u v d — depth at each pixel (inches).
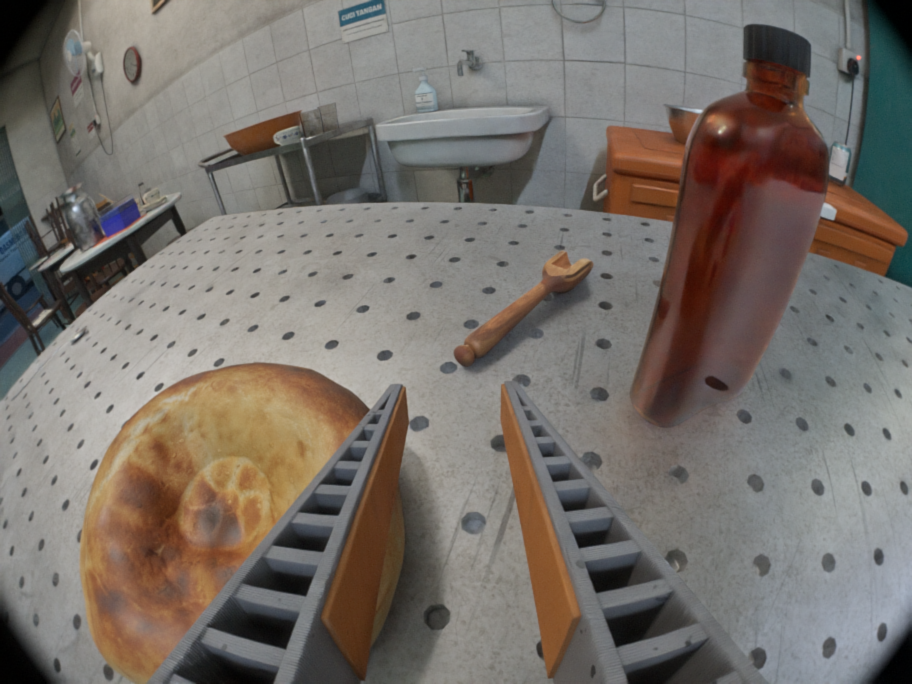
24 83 46.09
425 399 9.04
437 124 32.99
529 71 38.45
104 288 55.85
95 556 3.86
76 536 5.45
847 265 12.44
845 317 9.39
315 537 1.99
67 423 8.97
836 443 5.90
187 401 7.14
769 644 3.28
